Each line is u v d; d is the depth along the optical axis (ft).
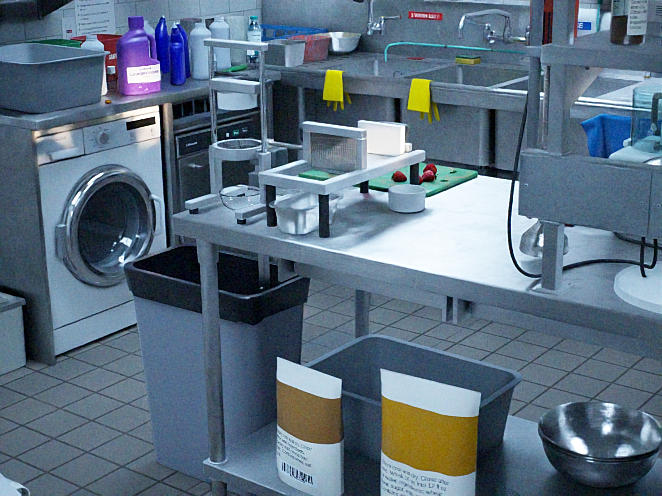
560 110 6.678
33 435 11.757
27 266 13.283
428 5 16.712
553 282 6.989
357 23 17.501
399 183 9.509
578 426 9.495
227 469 9.321
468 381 9.934
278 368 8.990
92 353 13.835
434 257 7.714
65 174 13.282
